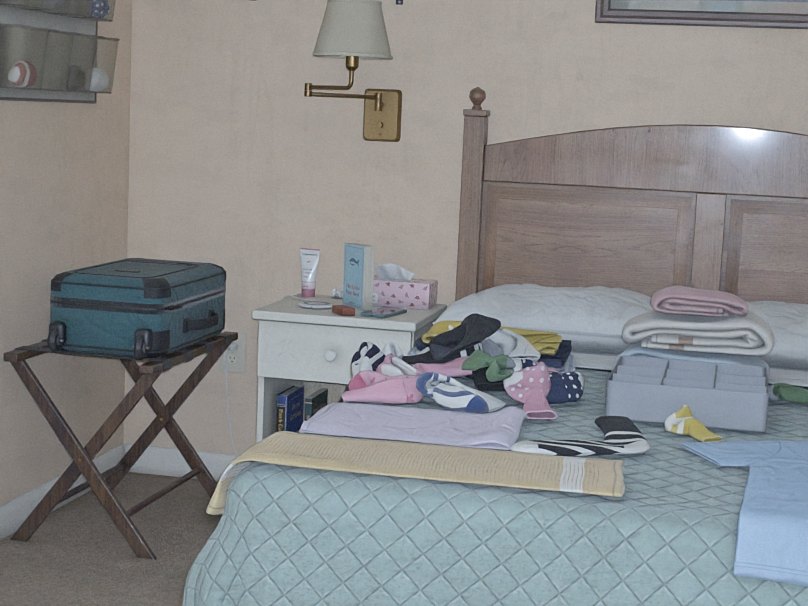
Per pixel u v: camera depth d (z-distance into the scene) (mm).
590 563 2114
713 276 3916
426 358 2945
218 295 3936
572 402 2914
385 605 2178
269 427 3962
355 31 3733
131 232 4372
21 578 3423
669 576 2088
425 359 2945
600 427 2617
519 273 4041
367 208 4194
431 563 2167
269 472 2256
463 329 2922
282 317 3817
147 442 4141
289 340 3836
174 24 4264
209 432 4390
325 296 4182
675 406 2699
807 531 2048
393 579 2176
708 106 3940
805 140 3820
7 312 3686
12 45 3508
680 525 2098
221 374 4359
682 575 2083
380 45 3763
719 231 3898
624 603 2101
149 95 4308
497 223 4039
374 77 4144
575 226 3990
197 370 4080
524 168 4000
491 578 2147
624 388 2717
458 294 4072
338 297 4161
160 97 4301
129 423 4447
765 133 3841
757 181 3860
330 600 2193
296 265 4264
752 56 3898
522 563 2137
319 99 4189
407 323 3741
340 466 2243
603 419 2640
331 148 4198
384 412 2670
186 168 4308
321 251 4241
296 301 4046
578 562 2118
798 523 2059
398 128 4128
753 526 2065
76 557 3598
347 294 3984
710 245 3908
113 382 4354
